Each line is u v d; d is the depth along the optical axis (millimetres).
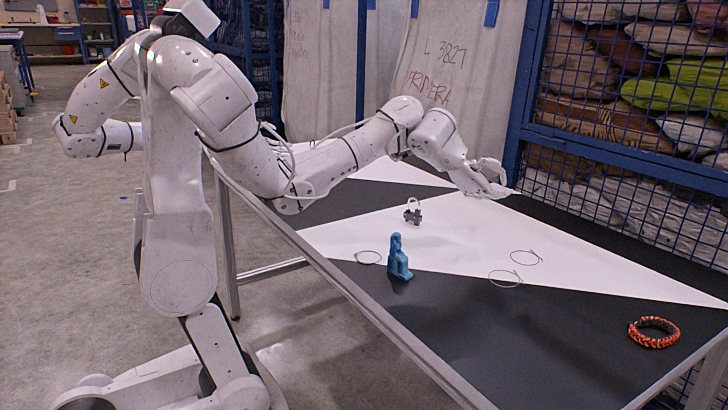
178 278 955
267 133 4190
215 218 3156
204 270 979
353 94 3084
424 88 2359
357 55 2770
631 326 863
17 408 1639
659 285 1030
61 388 1730
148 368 1321
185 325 1055
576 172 1545
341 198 1457
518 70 1833
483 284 1015
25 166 4048
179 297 972
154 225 889
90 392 1127
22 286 2342
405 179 1637
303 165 914
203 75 687
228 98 697
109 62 1025
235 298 2092
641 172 1359
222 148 745
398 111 970
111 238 2847
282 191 881
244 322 2123
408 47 2474
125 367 1839
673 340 836
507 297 971
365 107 3126
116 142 1180
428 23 2298
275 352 1943
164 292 950
